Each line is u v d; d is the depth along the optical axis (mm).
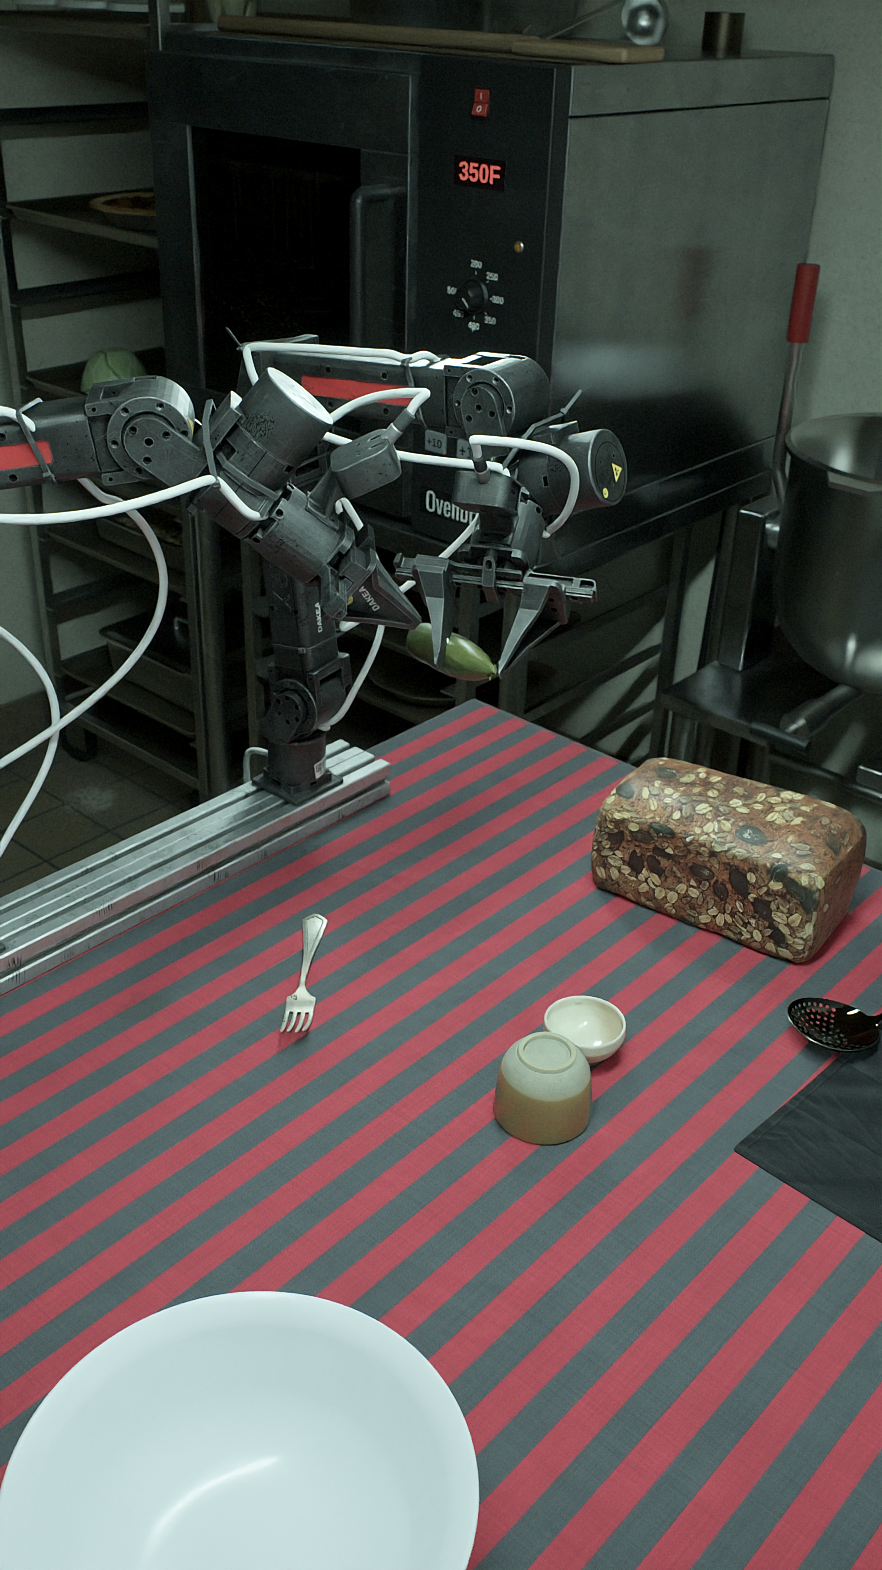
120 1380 826
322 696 1417
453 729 1715
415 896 1404
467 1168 1088
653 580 2752
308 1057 1193
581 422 1965
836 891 1307
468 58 1751
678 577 2586
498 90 1733
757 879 1301
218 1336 855
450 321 1914
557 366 1878
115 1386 824
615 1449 885
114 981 1273
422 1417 809
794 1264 1016
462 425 1178
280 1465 842
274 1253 1011
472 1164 1092
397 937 1344
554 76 1676
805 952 1308
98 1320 956
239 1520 815
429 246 1891
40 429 997
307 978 1286
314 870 1439
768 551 2287
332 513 1084
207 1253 1009
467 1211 1050
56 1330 948
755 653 2387
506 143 1753
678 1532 839
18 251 2738
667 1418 905
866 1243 1035
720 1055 1211
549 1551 826
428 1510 777
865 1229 1046
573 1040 1210
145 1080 1162
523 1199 1062
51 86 2669
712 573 2656
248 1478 837
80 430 1001
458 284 1882
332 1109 1140
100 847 2878
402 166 1860
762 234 2148
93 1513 793
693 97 1893
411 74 1806
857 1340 961
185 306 2249
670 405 2123
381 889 1413
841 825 1314
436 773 1620
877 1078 1190
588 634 2912
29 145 2678
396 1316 967
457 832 1511
